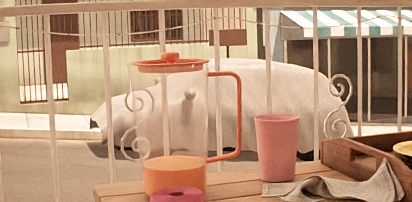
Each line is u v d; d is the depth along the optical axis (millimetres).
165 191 823
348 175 1030
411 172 856
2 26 1126
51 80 1194
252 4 1283
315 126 1383
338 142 1060
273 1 1297
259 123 1009
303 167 1110
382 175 902
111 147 1243
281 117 1061
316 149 1389
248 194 954
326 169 1088
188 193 813
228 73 941
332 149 1084
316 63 1362
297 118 1006
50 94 1193
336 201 897
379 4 1378
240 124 951
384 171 898
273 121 991
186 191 822
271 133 998
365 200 877
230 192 969
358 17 1384
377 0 1375
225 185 1010
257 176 1060
